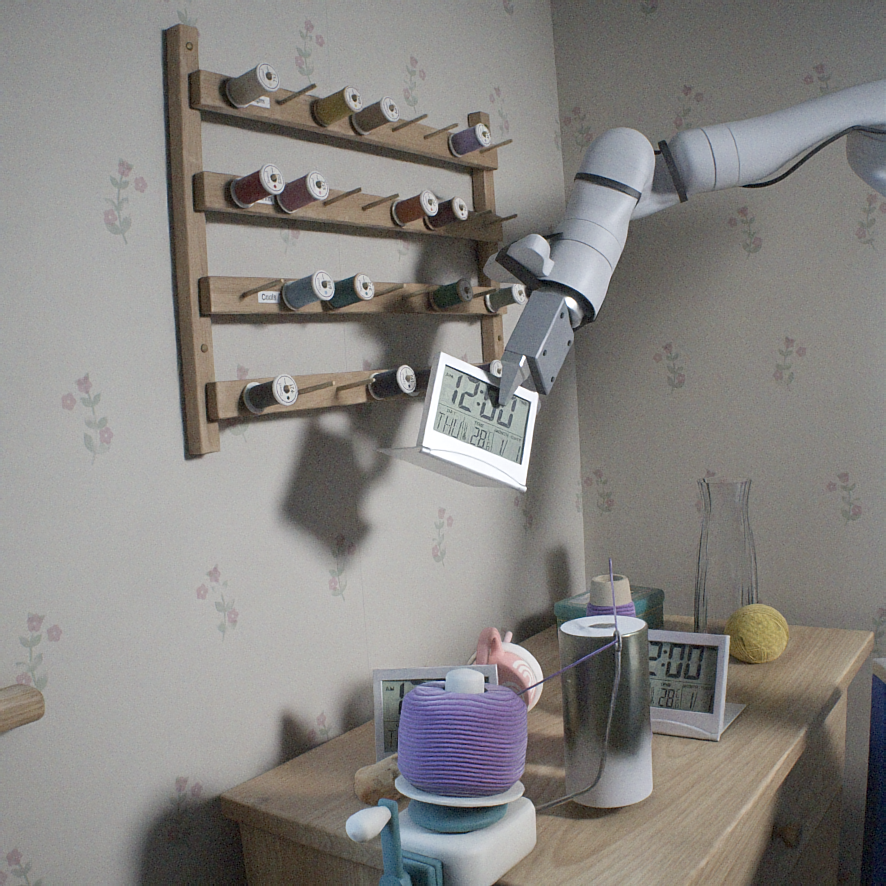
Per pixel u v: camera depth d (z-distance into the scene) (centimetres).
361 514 100.5
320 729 95.1
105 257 74.2
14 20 66.1
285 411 86.7
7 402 67.3
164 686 79.1
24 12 66.8
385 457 103.7
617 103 130.5
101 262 73.9
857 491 118.0
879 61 109.6
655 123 127.8
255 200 80.4
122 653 75.7
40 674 69.3
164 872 78.3
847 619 120.3
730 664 107.4
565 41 133.8
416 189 108.0
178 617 80.6
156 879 77.6
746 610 107.4
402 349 106.0
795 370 121.0
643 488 135.3
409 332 107.1
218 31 83.1
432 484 110.7
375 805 75.2
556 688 104.3
